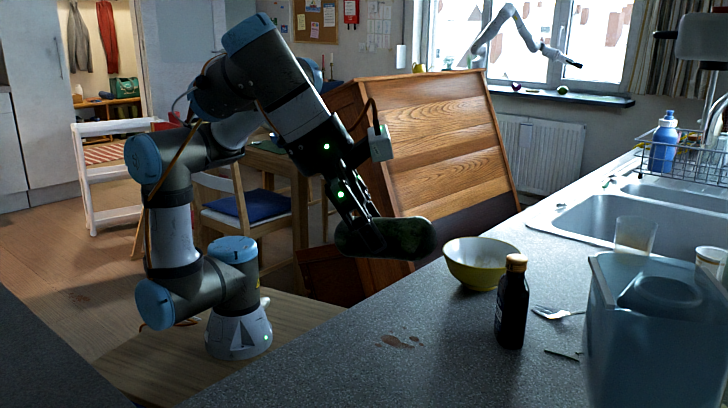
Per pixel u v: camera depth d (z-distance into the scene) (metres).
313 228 3.737
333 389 0.729
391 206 2.021
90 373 0.757
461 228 2.285
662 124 1.659
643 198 1.515
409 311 0.925
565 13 3.825
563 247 1.190
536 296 0.979
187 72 5.223
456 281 1.032
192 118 0.824
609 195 1.554
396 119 2.119
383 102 2.084
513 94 3.908
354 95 2.029
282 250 3.381
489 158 2.516
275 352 0.808
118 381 0.933
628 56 3.625
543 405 0.703
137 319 2.599
